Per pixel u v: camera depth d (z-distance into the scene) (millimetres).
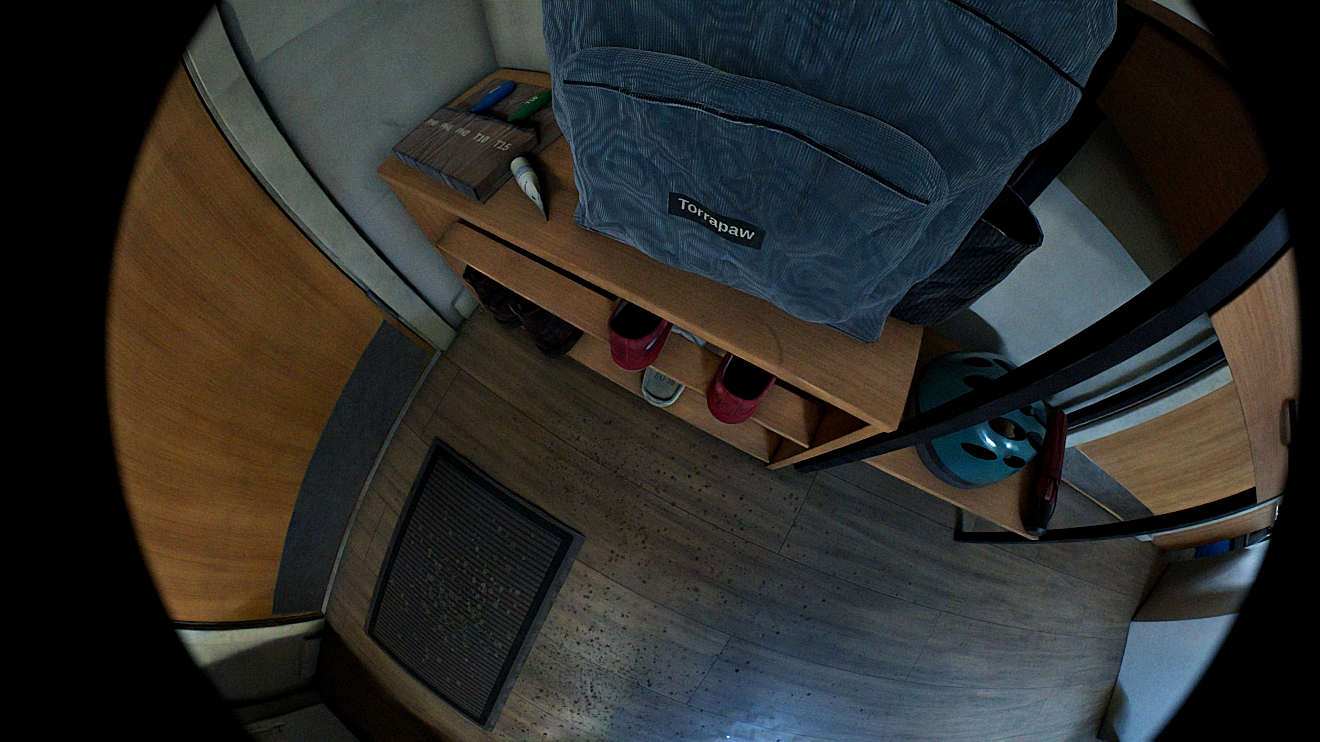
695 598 618
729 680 550
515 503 651
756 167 171
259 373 293
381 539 577
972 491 462
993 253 212
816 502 702
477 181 339
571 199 361
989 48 84
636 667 551
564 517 658
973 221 169
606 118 178
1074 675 447
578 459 703
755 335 317
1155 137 80
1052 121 93
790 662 570
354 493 575
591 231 346
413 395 712
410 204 467
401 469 647
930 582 636
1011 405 219
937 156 139
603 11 132
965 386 397
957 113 116
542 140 393
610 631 578
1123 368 354
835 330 325
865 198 159
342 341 467
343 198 362
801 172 164
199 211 114
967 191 150
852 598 626
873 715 505
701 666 561
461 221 602
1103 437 494
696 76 138
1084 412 450
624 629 583
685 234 240
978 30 80
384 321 556
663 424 742
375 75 294
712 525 675
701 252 247
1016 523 441
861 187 153
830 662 568
